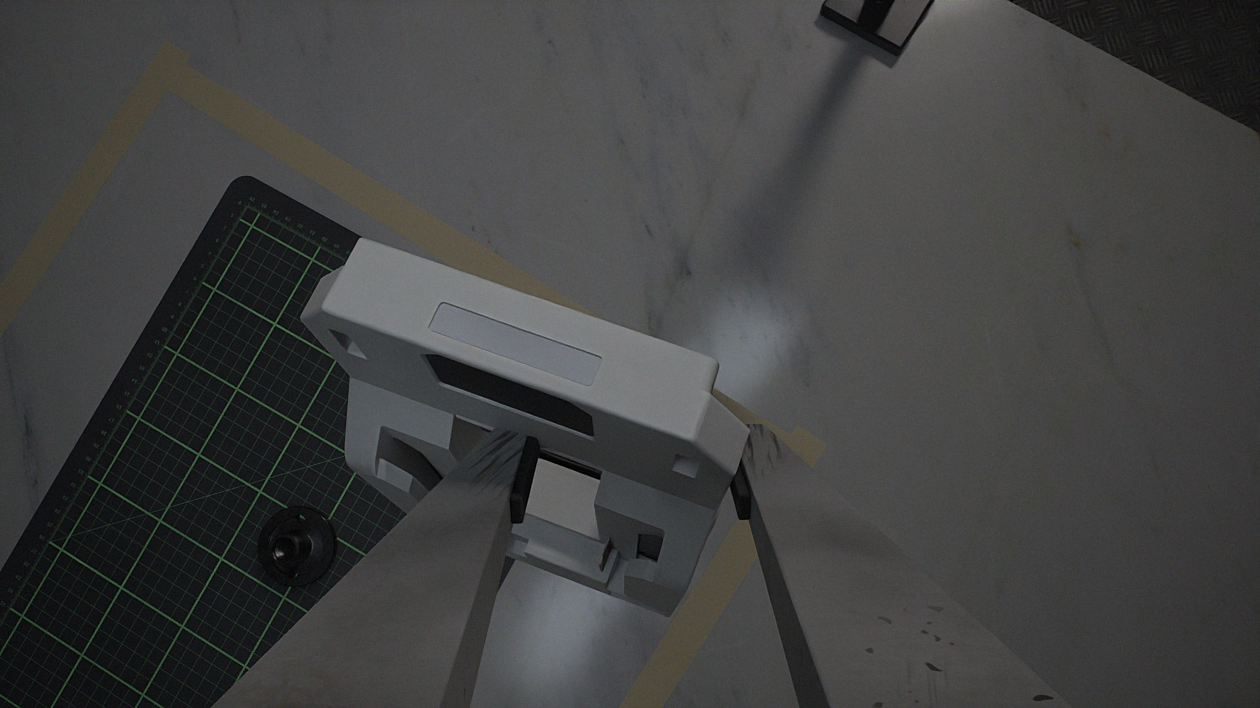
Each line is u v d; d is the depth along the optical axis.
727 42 0.593
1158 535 0.536
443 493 0.144
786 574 0.116
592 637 0.557
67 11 0.637
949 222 0.567
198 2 0.629
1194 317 0.548
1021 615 0.537
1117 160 0.563
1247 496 0.534
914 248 0.567
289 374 0.590
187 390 0.594
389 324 0.142
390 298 0.143
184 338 0.599
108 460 0.593
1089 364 0.550
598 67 0.599
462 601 0.110
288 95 0.615
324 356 0.589
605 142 0.592
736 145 0.585
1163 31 1.362
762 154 0.583
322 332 0.156
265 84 0.617
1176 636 0.529
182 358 0.597
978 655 0.097
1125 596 0.534
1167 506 0.537
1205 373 0.544
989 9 0.581
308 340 0.591
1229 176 0.556
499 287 0.144
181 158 0.617
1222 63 1.349
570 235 0.587
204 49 0.624
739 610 0.552
